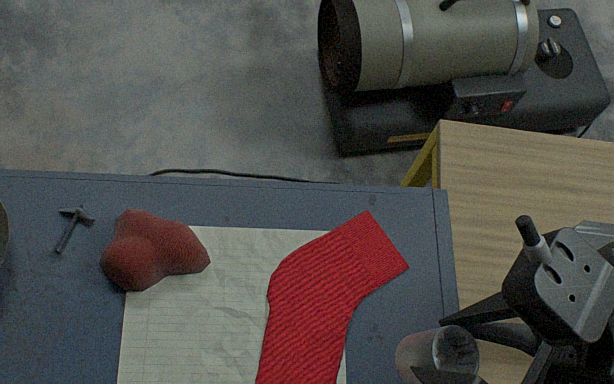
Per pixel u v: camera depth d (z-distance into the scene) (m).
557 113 1.746
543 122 1.779
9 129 1.688
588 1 2.100
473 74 1.585
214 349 0.644
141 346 0.637
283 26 1.919
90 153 1.688
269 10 1.936
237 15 1.916
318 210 0.717
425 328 0.678
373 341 0.667
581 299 0.339
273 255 0.689
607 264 0.353
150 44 1.841
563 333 0.342
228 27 1.895
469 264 0.871
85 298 0.650
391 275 0.692
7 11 1.829
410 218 0.726
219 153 1.731
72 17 1.846
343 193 0.729
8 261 0.655
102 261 0.652
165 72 1.810
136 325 0.644
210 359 0.639
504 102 1.628
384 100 1.667
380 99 1.667
